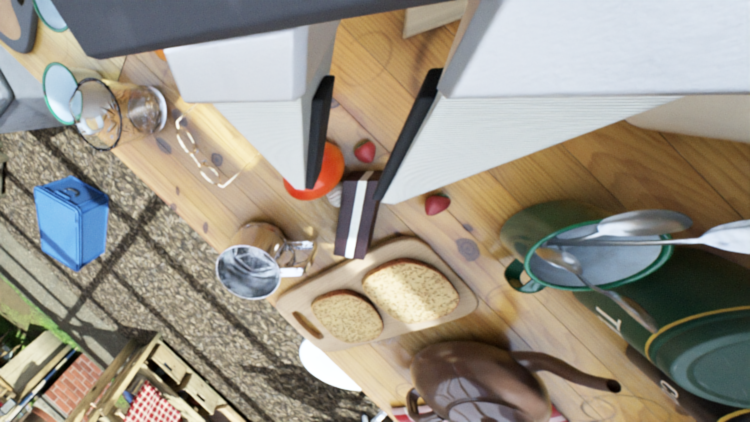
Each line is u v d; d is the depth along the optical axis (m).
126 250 2.059
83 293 2.760
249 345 1.958
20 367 3.329
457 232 0.350
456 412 0.367
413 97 0.305
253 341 1.914
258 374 2.086
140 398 1.970
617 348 0.334
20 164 2.125
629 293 0.266
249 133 0.053
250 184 0.447
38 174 2.085
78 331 3.356
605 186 0.273
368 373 0.534
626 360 0.336
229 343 2.053
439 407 0.389
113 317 2.725
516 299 0.357
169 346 2.501
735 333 0.203
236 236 0.443
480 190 0.318
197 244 1.690
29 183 2.204
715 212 0.250
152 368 2.632
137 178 1.642
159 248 1.874
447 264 0.373
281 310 0.535
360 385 0.560
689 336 0.221
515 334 0.379
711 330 0.213
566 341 0.355
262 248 0.385
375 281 0.400
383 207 0.374
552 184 0.289
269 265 0.497
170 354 2.400
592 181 0.275
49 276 2.932
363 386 0.558
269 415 2.310
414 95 0.303
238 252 0.489
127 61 0.437
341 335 0.478
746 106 0.164
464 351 0.379
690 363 0.221
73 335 3.508
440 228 0.356
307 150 0.054
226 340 2.054
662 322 0.238
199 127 0.438
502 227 0.323
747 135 0.174
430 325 0.412
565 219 0.262
